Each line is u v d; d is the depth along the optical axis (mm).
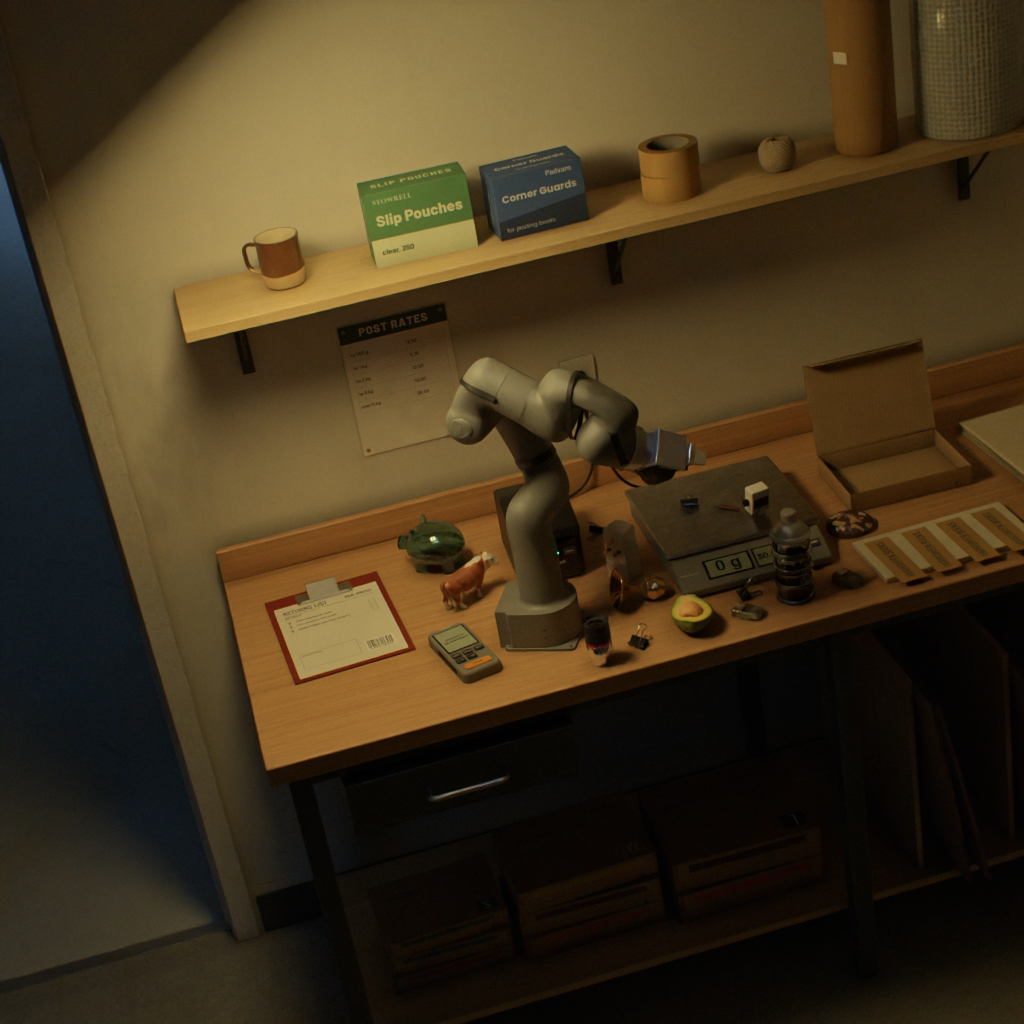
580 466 3828
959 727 3933
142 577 3725
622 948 3722
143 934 4245
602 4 3460
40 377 7305
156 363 3554
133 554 3698
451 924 3662
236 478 3696
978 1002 3663
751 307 3805
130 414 3585
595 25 3474
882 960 3805
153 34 3291
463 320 3666
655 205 3460
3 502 6362
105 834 4603
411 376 3688
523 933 3703
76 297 3447
